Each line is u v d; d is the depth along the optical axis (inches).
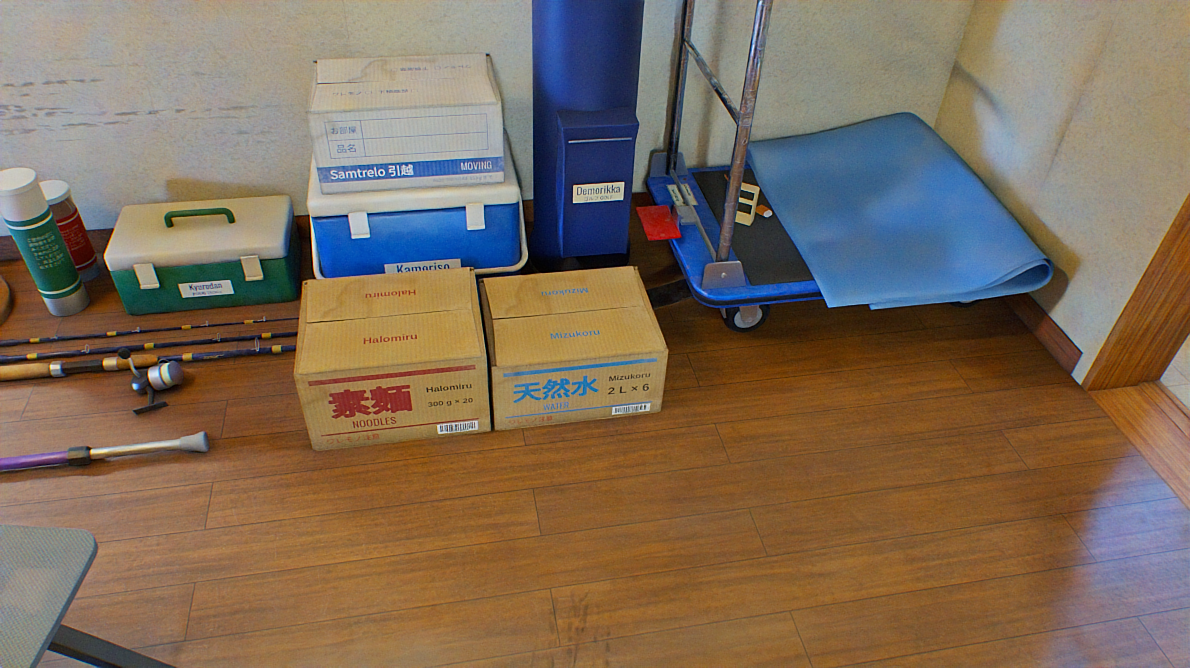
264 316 72.43
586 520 57.88
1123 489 61.76
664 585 54.33
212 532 56.01
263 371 67.45
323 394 58.18
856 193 78.18
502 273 72.34
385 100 62.65
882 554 56.74
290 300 73.73
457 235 69.04
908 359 71.47
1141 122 61.46
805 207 76.33
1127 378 69.16
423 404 60.57
